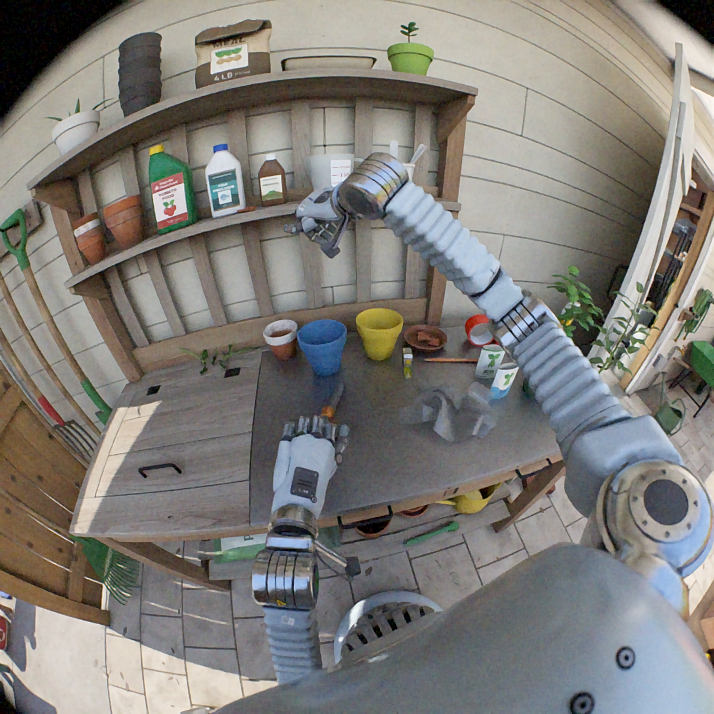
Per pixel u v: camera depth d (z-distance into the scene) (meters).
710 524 0.085
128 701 0.421
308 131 0.432
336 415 0.637
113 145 0.226
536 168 0.619
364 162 0.245
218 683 0.670
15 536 0.346
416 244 0.317
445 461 0.560
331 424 0.453
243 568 0.912
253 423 0.616
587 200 0.715
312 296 0.767
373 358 0.777
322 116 0.434
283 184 0.462
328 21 0.222
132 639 0.677
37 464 0.586
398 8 0.210
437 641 0.090
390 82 0.305
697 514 0.091
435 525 1.099
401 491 0.511
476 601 0.119
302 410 0.643
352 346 0.830
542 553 0.135
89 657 0.481
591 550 0.105
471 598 0.131
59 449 0.756
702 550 0.081
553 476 0.838
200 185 0.464
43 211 0.240
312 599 0.235
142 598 0.848
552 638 0.058
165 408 0.626
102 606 0.726
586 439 0.181
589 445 0.176
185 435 0.570
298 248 0.687
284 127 0.430
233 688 0.672
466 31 0.269
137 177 0.347
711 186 0.631
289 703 0.067
